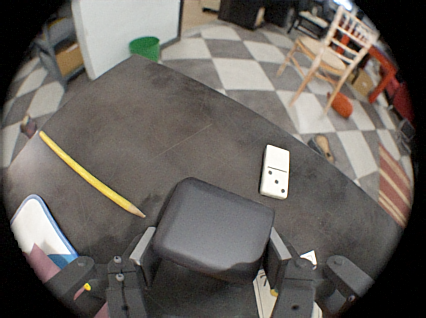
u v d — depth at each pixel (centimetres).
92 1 63.7
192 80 21.6
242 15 191.0
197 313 10.0
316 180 16.9
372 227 14.6
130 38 113.1
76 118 17.0
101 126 16.9
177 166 15.9
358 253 13.0
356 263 12.4
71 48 102.0
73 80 124.0
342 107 136.8
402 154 141.0
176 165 15.9
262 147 18.0
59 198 12.6
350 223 14.8
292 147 18.5
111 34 95.9
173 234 8.6
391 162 127.3
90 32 80.2
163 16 123.1
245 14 187.7
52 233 10.5
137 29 112.2
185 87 20.8
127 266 6.5
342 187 16.9
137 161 15.6
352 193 16.7
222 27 197.4
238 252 8.5
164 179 15.2
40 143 14.8
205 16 215.9
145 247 8.3
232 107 20.1
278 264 7.2
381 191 106.9
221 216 9.4
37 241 9.6
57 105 108.9
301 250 13.3
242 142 18.0
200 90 20.9
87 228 12.0
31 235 9.7
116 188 14.1
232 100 20.7
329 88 163.5
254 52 170.8
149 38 119.0
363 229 14.5
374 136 140.8
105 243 11.8
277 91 141.4
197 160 16.4
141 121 17.7
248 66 154.0
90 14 70.1
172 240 8.4
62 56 97.5
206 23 199.6
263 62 162.5
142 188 14.5
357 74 174.4
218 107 19.8
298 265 6.2
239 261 8.2
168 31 142.0
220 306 10.5
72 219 12.1
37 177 13.0
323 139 111.8
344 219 15.0
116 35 100.2
